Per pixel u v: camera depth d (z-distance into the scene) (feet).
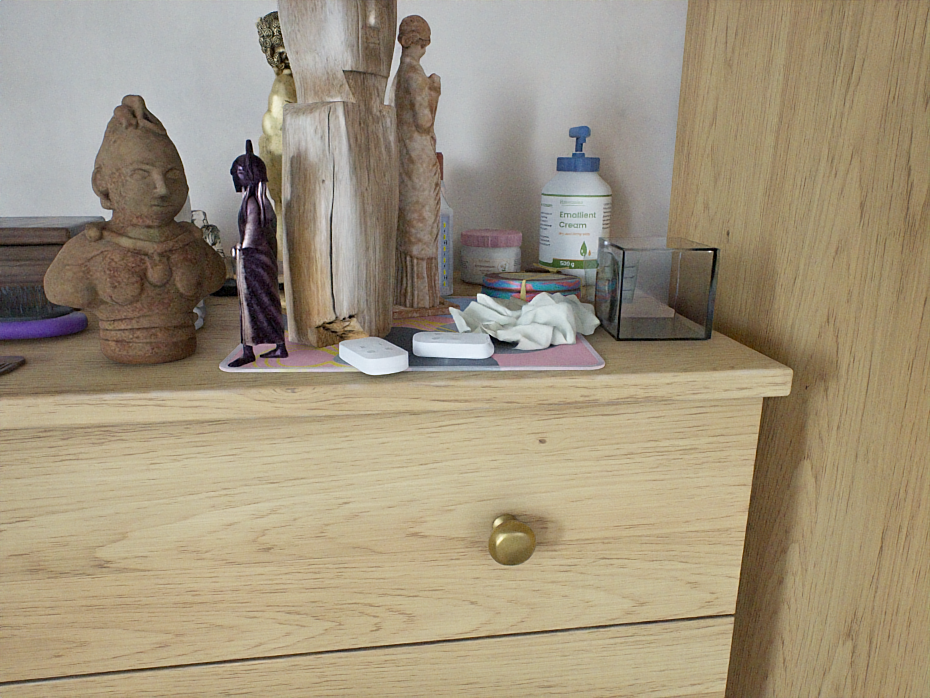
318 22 1.479
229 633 1.586
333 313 1.624
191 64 2.602
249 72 2.638
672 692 1.828
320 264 1.589
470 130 2.816
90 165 2.643
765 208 2.248
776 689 2.267
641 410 1.590
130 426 1.424
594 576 1.693
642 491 1.649
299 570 1.570
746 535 2.419
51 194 2.650
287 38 1.535
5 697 1.546
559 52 2.786
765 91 2.231
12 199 2.635
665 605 1.749
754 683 2.398
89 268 1.421
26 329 1.698
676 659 1.801
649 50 2.837
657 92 2.887
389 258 1.726
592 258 2.544
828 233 1.945
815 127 1.989
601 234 2.540
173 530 1.499
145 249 1.473
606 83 2.847
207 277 1.616
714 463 1.657
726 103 2.472
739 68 2.381
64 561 1.481
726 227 2.494
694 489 1.669
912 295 1.652
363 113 1.598
